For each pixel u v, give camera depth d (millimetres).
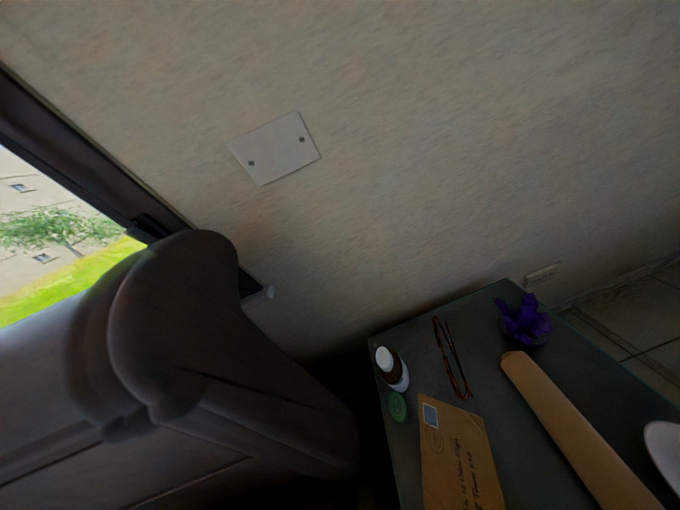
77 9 141
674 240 585
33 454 135
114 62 158
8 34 140
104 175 190
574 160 324
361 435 317
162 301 137
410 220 317
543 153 302
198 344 146
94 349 113
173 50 162
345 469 252
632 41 239
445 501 224
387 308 444
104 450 172
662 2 223
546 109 263
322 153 231
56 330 142
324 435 233
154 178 208
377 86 207
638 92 280
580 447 200
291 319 390
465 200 320
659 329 548
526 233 405
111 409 118
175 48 161
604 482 181
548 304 643
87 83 161
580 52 233
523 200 349
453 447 254
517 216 370
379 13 177
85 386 113
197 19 155
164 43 158
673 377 473
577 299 648
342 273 350
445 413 284
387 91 211
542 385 244
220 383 149
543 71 235
